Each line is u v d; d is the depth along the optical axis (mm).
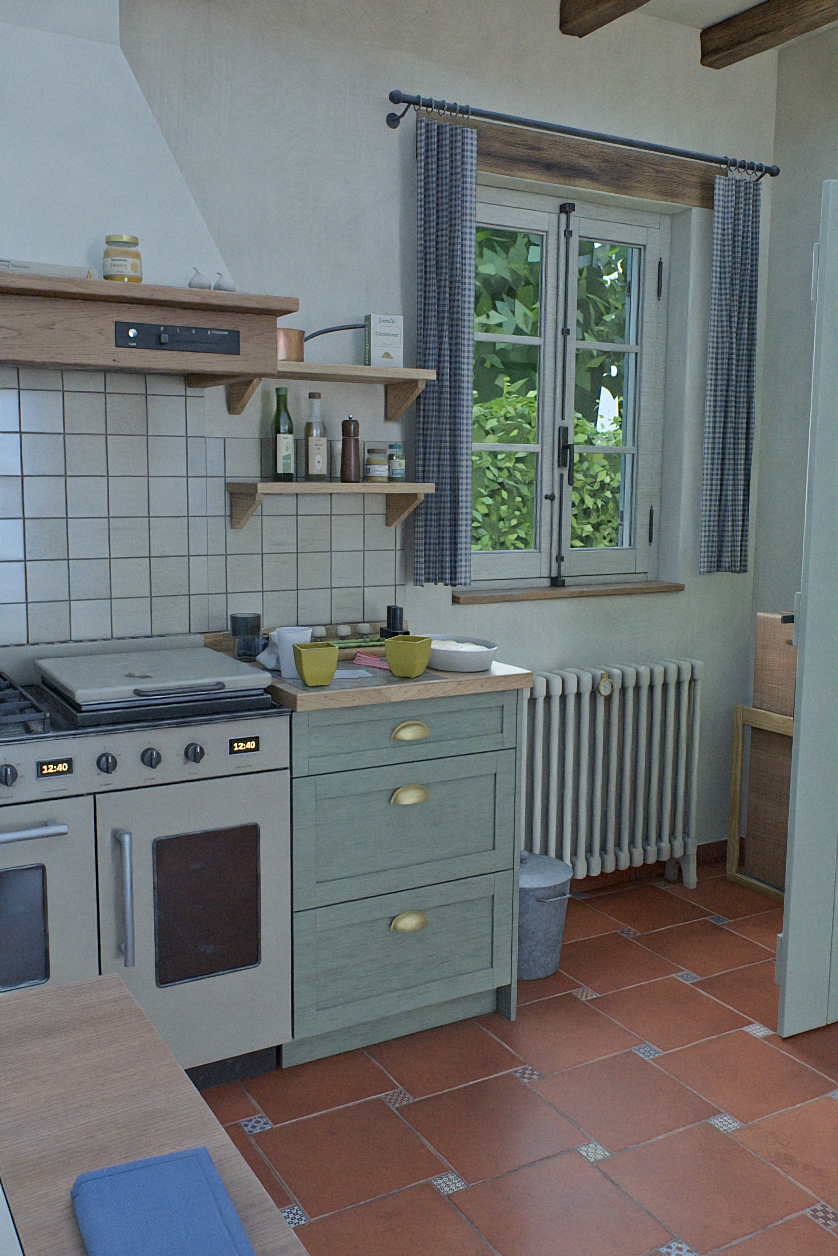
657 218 3712
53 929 2246
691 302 3697
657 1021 2873
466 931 2770
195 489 2929
